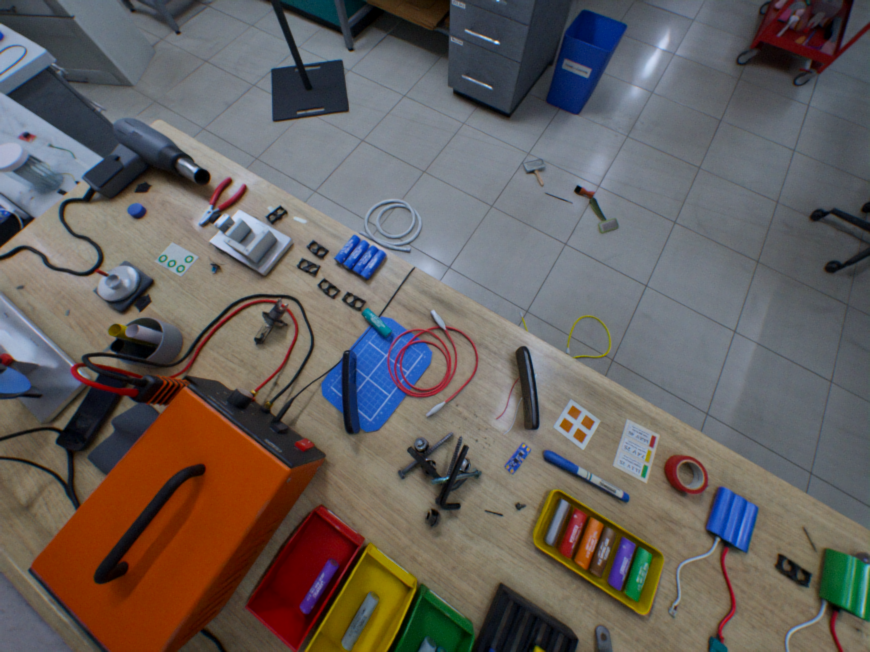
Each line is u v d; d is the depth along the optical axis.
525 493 0.487
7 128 0.804
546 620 0.414
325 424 0.520
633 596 0.426
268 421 0.468
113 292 0.575
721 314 1.531
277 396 0.512
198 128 1.931
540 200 1.751
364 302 0.583
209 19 2.283
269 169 1.826
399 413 0.526
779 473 1.302
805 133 1.915
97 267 0.611
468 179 1.799
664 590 0.446
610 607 0.440
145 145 0.631
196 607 0.337
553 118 1.955
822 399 1.399
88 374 0.547
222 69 2.107
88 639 0.384
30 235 0.640
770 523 0.472
